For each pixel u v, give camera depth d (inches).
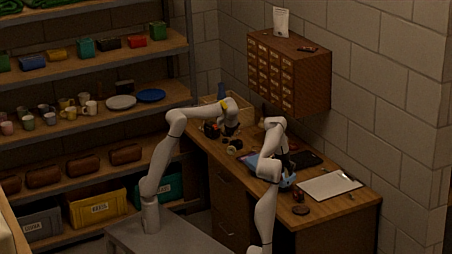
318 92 157.12
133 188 196.56
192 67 185.95
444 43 123.04
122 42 186.11
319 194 152.28
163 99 189.18
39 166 192.26
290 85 154.53
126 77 197.18
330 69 156.09
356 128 153.57
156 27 184.07
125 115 182.66
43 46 183.22
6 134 173.75
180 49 182.29
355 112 152.45
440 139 131.72
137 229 157.58
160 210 163.99
